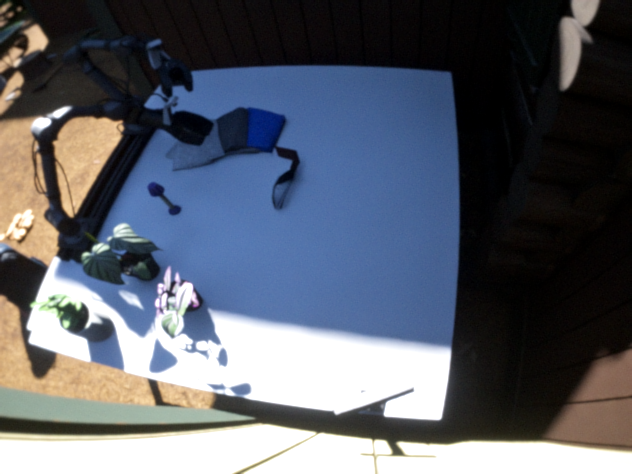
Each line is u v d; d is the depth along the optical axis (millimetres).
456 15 1492
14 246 2226
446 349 945
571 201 940
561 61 610
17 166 2652
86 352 1019
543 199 961
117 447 315
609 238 915
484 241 1454
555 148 815
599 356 844
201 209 1223
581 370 921
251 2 1588
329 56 1920
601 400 796
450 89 1411
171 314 888
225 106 1468
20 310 1939
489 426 1484
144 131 1386
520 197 1032
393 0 1479
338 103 1410
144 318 1059
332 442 772
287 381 943
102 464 239
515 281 1554
